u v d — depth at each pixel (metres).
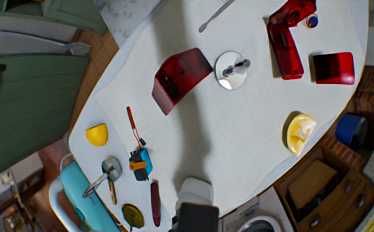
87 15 0.806
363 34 0.102
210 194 0.224
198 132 0.239
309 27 0.157
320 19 0.145
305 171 0.938
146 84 0.239
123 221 0.342
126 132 0.267
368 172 0.287
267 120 0.211
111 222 0.361
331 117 0.177
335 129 0.868
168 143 0.254
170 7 0.201
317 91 0.178
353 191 0.359
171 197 0.281
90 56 1.217
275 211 0.882
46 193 2.386
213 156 0.243
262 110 0.210
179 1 0.197
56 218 2.650
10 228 2.860
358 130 0.572
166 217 0.300
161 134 0.253
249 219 0.986
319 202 0.745
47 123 1.061
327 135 0.873
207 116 0.231
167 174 0.270
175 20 0.206
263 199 1.085
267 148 0.221
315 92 0.179
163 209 0.295
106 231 0.334
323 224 0.445
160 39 0.218
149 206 0.302
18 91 0.548
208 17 0.196
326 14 0.137
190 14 0.200
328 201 0.512
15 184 1.174
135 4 0.279
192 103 0.231
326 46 0.154
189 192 0.214
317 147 0.892
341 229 0.306
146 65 0.232
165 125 0.248
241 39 0.194
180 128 0.244
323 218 0.472
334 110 0.173
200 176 0.256
